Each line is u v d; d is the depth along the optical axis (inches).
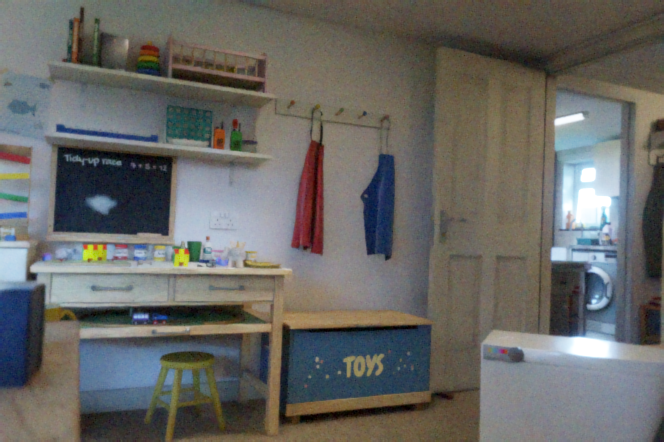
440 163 122.98
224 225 110.94
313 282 119.38
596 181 237.28
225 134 111.54
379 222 120.68
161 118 106.33
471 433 97.84
